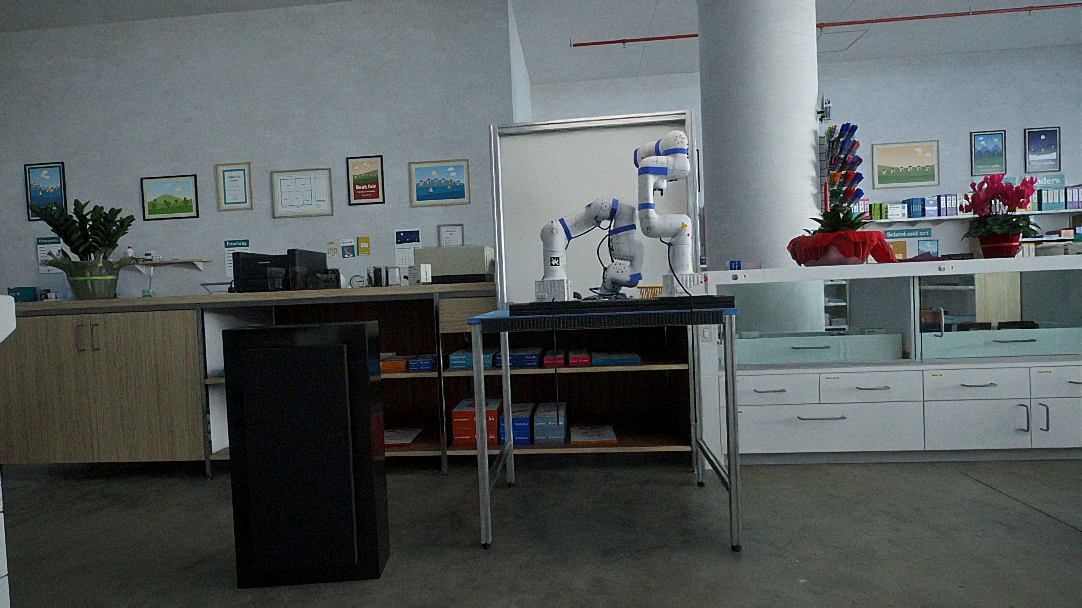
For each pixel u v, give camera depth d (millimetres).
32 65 5987
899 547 1683
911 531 1783
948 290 5718
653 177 1718
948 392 2357
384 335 3146
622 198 2283
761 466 2457
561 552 1745
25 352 2652
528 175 2322
